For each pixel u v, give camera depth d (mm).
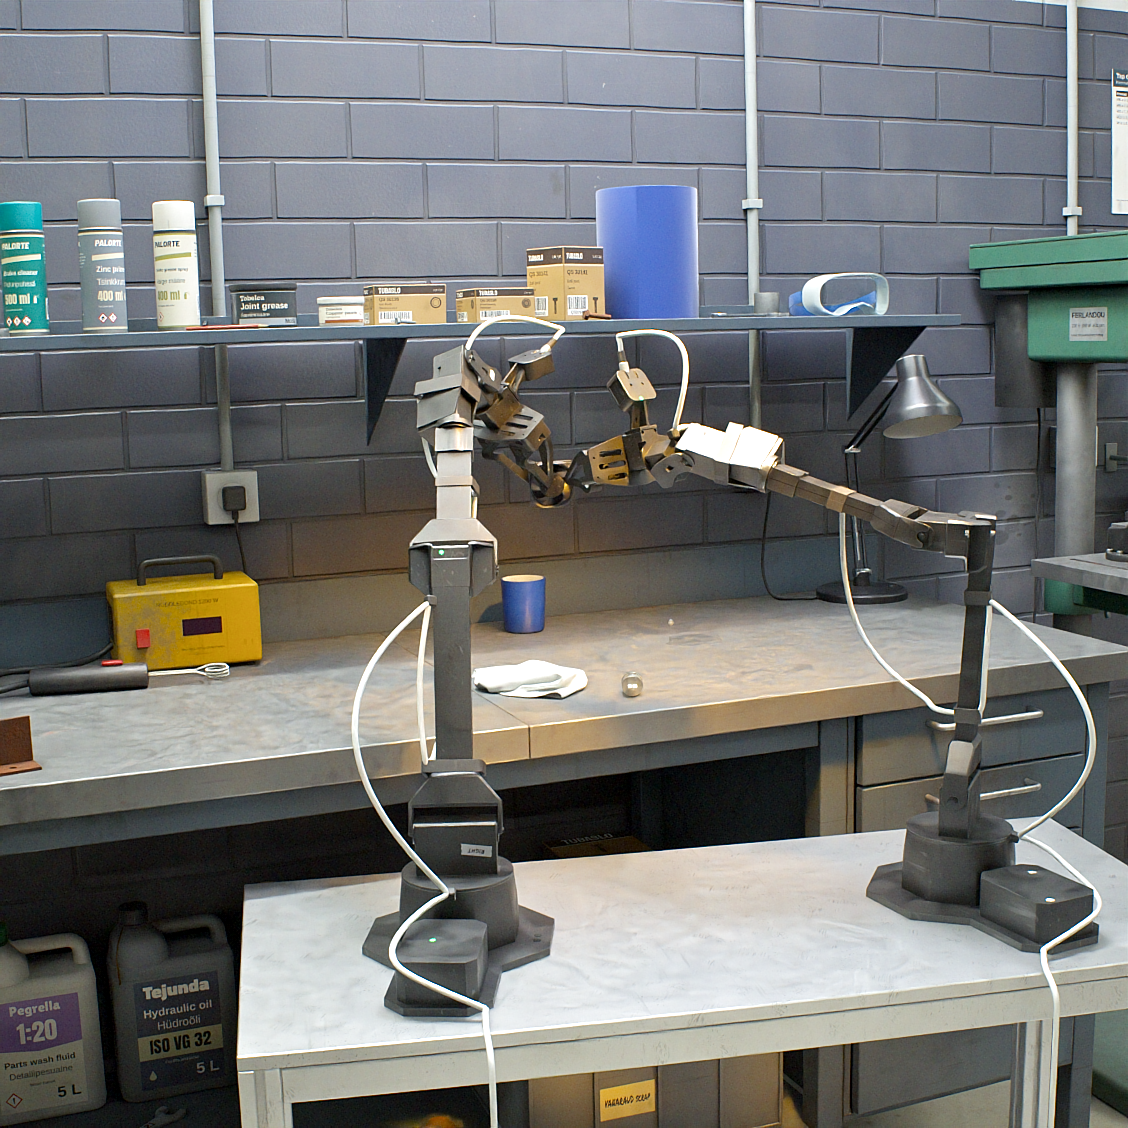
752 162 2784
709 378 2834
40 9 2329
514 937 1667
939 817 1749
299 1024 1494
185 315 2344
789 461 2919
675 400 2815
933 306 2992
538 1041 1476
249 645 2377
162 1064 2423
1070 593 2884
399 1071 1458
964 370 3038
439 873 1671
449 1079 1468
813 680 2183
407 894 1657
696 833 2690
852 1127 2678
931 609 2712
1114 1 3060
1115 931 1661
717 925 1722
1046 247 2769
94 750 1901
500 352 2680
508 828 2806
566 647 2465
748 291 2840
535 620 2587
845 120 2868
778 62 2801
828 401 2933
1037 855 1914
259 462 2552
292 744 1908
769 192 2829
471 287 2645
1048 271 2773
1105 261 2632
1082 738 2342
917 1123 2683
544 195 2671
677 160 2754
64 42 2349
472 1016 1504
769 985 1557
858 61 2862
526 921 1726
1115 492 3220
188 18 2413
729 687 2155
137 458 2478
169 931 2449
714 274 2810
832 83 2848
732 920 1735
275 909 1806
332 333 2276
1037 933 1615
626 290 2535
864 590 2811
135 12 2382
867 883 1838
